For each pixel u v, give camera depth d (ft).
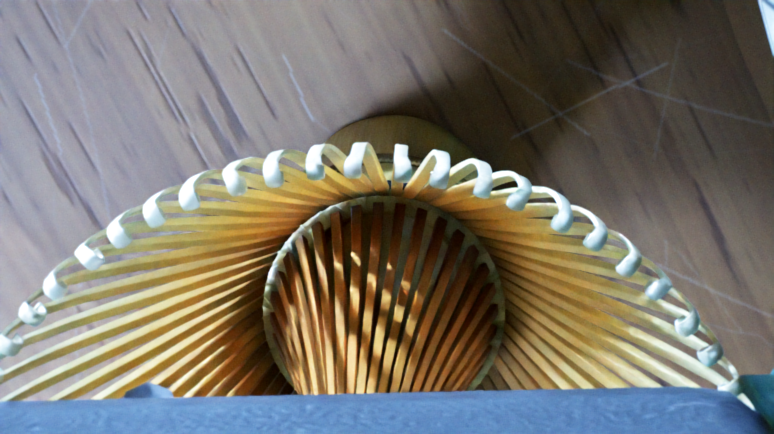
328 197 0.632
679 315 0.482
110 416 0.221
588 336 0.580
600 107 0.797
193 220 0.536
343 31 0.792
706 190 0.804
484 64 0.794
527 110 0.798
